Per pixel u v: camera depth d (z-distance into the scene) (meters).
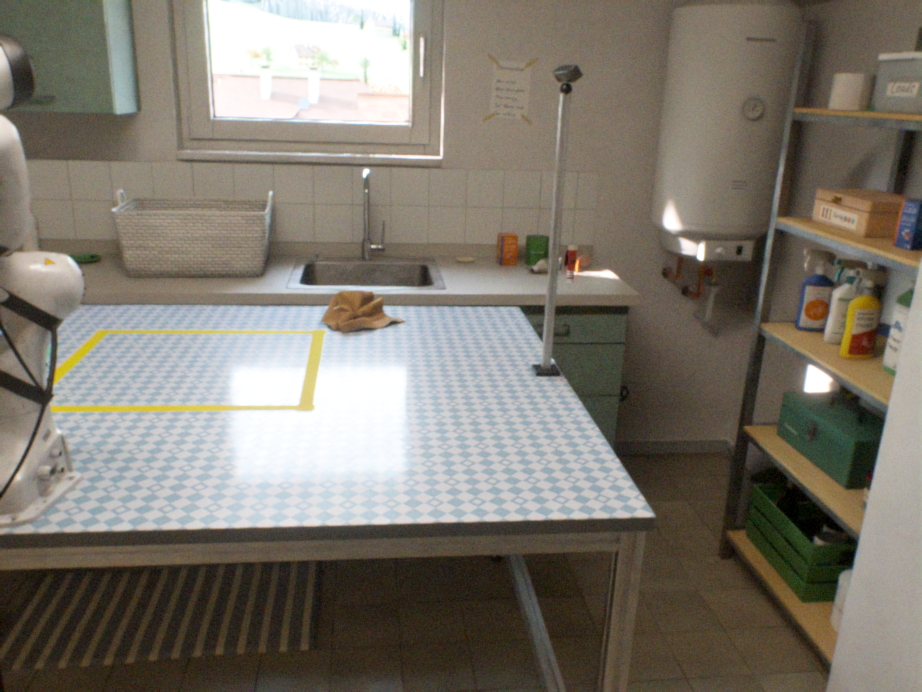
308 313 2.375
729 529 2.784
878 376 2.087
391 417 1.655
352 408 1.694
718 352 3.515
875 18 2.589
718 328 3.478
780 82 2.720
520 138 3.119
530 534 1.301
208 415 1.633
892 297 2.512
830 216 2.283
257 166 3.030
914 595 1.539
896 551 1.591
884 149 2.547
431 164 3.077
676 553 2.852
